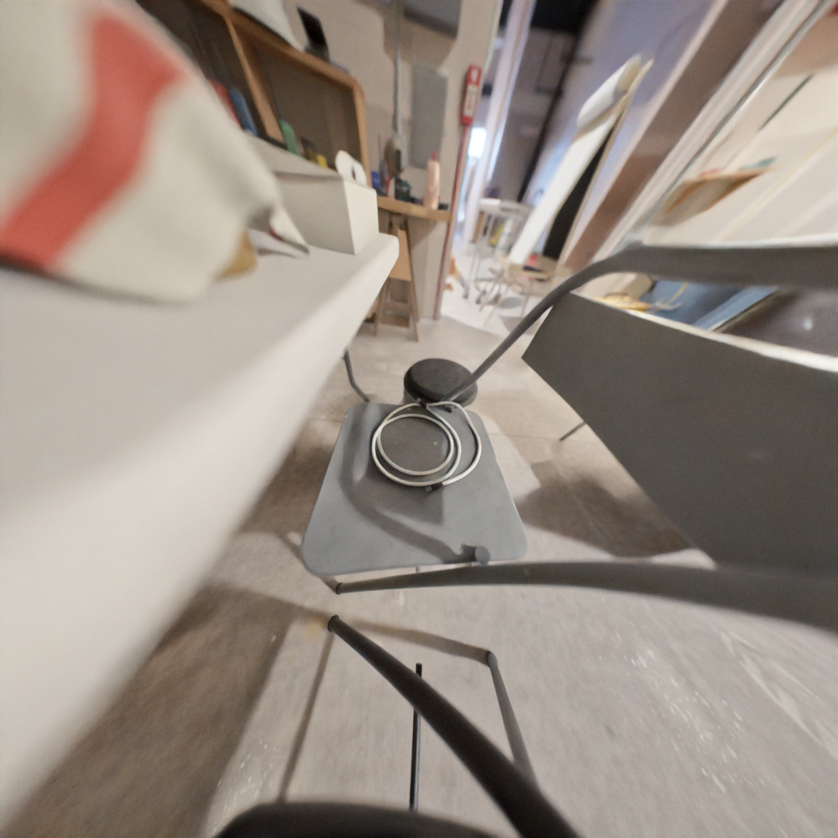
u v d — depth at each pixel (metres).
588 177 1.614
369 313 1.603
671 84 4.133
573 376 0.298
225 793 0.424
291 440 0.889
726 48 4.018
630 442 0.226
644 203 1.708
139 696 0.474
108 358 0.079
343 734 0.451
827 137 1.485
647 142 4.398
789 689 0.624
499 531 0.314
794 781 0.543
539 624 0.586
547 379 0.342
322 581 0.580
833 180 1.761
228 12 1.181
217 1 1.173
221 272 0.142
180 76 0.107
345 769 0.435
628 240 1.771
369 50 1.288
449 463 0.391
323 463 0.830
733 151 1.593
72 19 0.092
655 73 5.440
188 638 0.511
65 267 0.099
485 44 1.279
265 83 1.357
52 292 0.100
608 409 0.251
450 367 0.736
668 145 4.459
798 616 0.127
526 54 8.170
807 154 1.660
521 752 0.256
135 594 0.056
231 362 0.087
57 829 0.421
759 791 0.523
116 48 0.097
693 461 0.185
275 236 0.218
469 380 0.449
